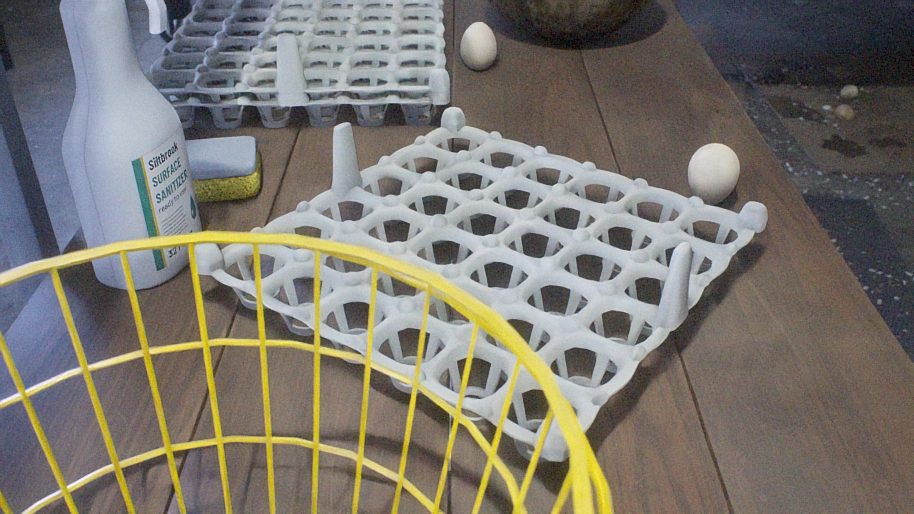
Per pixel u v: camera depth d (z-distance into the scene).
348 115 0.930
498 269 0.690
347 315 0.639
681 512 0.489
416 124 0.907
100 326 0.627
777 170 0.830
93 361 0.595
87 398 0.565
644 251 0.638
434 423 0.547
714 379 0.582
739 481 0.508
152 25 0.574
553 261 0.629
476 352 0.557
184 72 0.904
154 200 0.633
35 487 0.503
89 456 0.523
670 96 0.976
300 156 0.850
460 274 0.622
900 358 0.601
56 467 0.418
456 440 0.535
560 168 0.770
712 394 0.570
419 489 0.502
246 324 0.629
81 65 0.587
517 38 1.132
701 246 0.659
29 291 0.851
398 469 0.515
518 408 0.529
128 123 0.604
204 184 0.762
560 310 0.645
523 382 0.530
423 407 0.559
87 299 0.654
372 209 0.738
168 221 0.653
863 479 0.510
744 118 0.928
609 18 1.049
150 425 0.544
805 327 0.629
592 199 0.783
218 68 0.950
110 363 0.421
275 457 0.522
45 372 0.586
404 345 0.610
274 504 0.465
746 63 3.095
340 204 0.773
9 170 0.776
